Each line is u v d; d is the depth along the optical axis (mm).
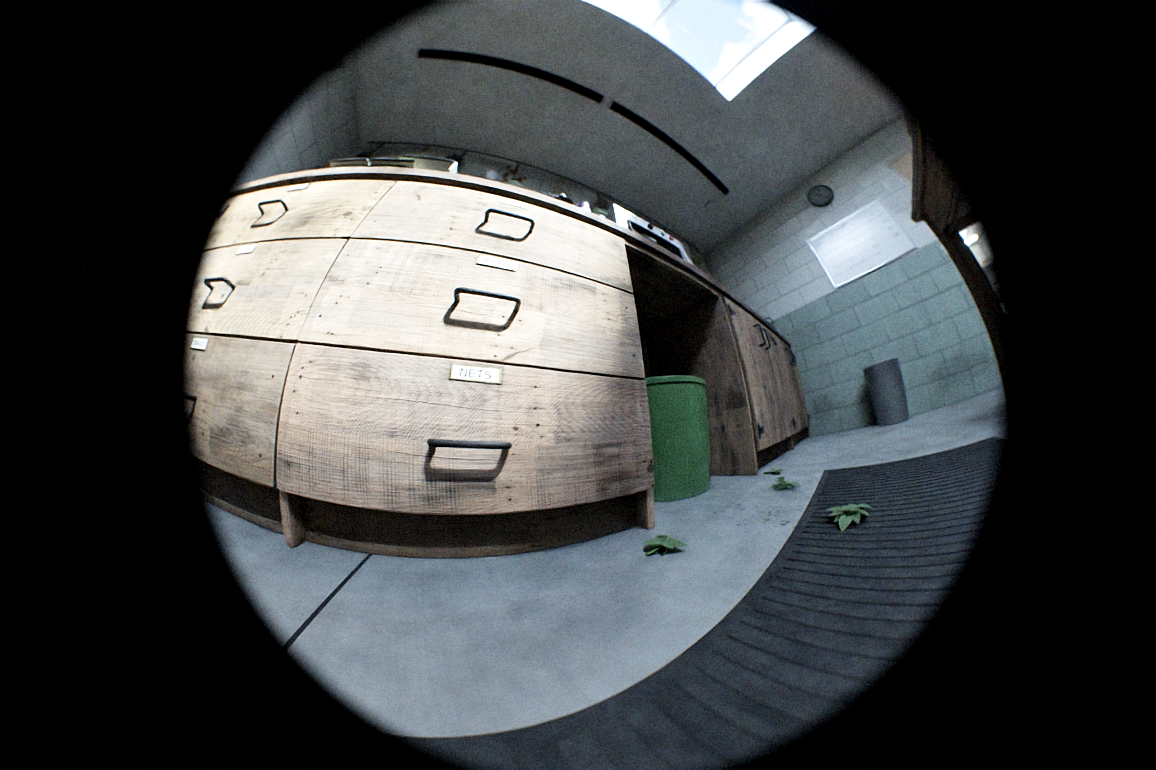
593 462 366
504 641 111
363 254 238
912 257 488
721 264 2321
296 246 146
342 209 209
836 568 113
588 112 972
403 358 257
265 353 111
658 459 625
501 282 373
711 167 1374
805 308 1458
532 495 301
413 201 306
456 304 320
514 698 51
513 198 473
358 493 173
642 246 687
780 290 1676
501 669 77
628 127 1100
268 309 114
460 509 244
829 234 1117
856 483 284
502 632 123
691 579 208
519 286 390
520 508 286
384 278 258
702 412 685
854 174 686
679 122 1007
